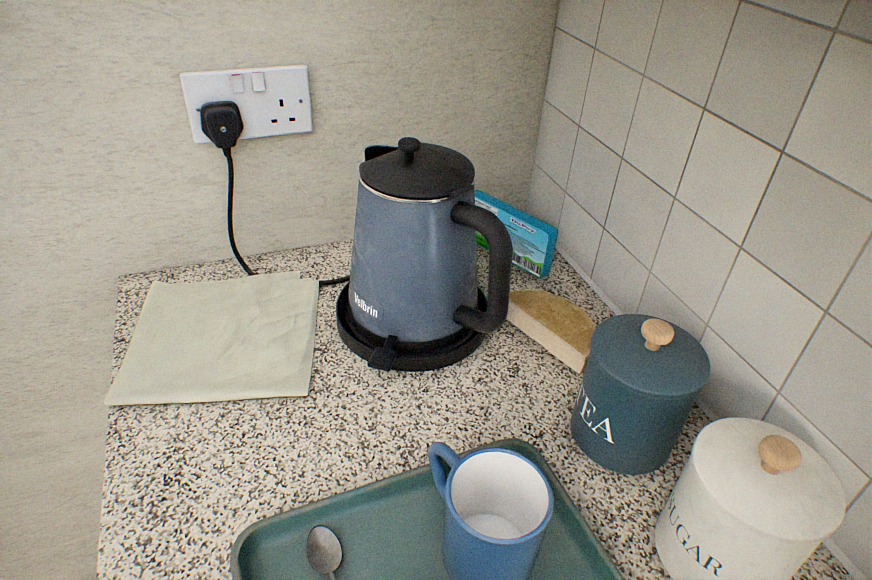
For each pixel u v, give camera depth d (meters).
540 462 0.566
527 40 0.808
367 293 0.666
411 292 0.643
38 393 0.870
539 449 0.610
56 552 1.081
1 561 1.046
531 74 0.841
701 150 0.603
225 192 0.787
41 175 0.696
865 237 0.462
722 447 0.467
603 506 0.562
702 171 0.607
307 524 0.520
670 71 0.624
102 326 0.841
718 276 0.611
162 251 0.805
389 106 0.795
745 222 0.567
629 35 0.673
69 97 0.659
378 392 0.661
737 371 0.610
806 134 0.493
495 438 0.619
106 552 0.505
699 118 0.598
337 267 0.840
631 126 0.698
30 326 0.803
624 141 0.714
